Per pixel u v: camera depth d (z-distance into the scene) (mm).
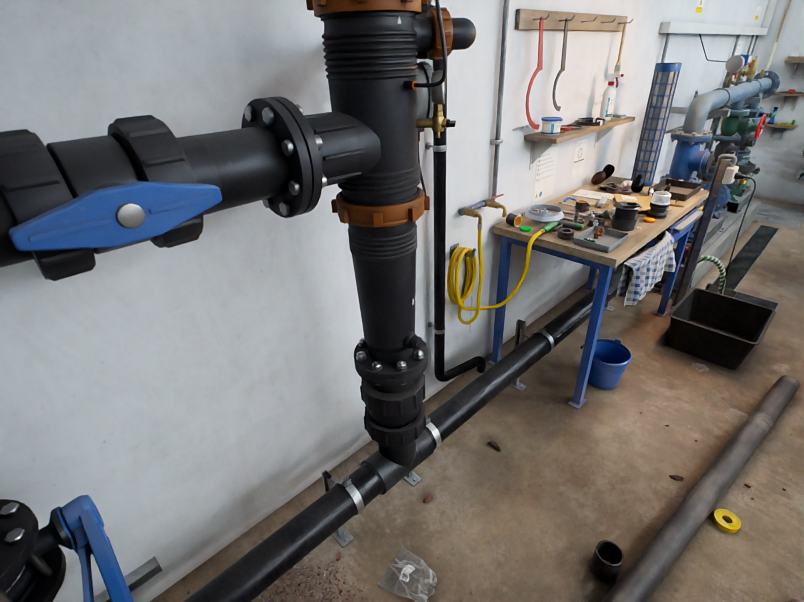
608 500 1721
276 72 1150
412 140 946
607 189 2507
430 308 2003
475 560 1536
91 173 586
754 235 4015
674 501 1707
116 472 1215
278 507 1739
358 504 1351
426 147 1628
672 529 1516
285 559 1202
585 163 2613
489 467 1878
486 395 1750
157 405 1234
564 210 2233
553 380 2354
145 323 1134
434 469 1878
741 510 1662
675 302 2954
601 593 1427
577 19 2006
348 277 1581
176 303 1173
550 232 2001
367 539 1616
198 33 995
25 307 942
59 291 976
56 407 1052
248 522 1649
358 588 1467
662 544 1471
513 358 1907
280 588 1474
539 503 1721
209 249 1187
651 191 2381
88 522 766
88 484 1170
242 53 1075
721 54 3758
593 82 2349
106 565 710
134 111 960
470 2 1540
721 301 2655
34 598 726
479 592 1444
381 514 1702
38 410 1026
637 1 2388
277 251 1338
